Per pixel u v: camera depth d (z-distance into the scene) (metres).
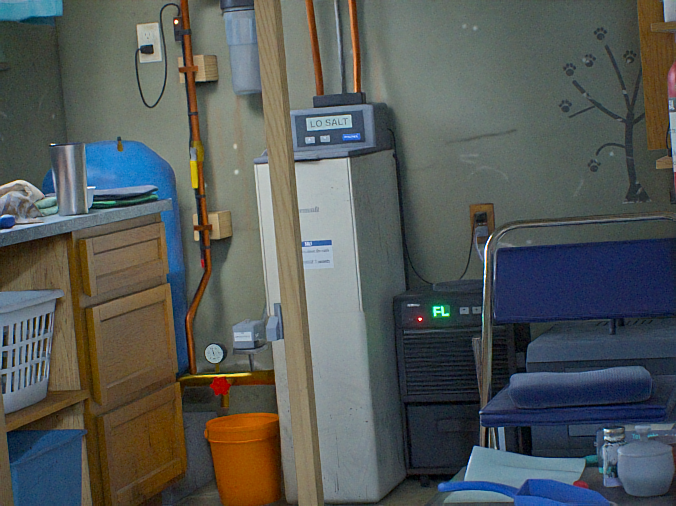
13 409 3.958
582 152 4.875
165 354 4.640
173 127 5.238
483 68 4.934
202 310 5.274
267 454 4.799
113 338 4.345
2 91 4.977
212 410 5.299
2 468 3.780
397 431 4.891
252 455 4.778
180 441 4.684
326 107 4.904
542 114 4.898
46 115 5.226
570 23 4.847
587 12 4.829
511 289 3.678
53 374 4.252
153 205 4.559
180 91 5.219
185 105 5.219
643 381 3.299
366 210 4.725
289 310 3.324
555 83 4.877
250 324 4.864
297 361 3.330
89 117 5.317
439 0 4.951
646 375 3.318
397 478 4.866
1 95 4.971
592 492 2.956
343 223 4.635
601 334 4.564
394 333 4.915
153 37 5.220
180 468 4.675
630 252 3.631
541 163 4.913
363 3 5.019
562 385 3.319
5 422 3.846
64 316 4.226
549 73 4.879
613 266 3.629
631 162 4.837
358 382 4.671
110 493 4.265
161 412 4.596
